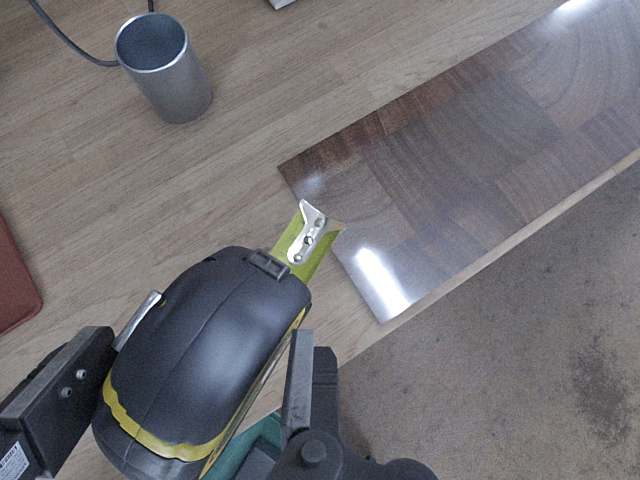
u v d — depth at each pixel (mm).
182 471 95
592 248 1336
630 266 1320
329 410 88
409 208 417
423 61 472
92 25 483
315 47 476
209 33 480
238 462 955
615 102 455
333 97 457
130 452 95
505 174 428
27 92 456
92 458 352
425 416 1188
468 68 465
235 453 960
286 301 114
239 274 113
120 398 95
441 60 472
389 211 416
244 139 441
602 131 445
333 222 182
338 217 413
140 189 424
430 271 399
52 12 488
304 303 124
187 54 368
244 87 459
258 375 101
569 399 1203
